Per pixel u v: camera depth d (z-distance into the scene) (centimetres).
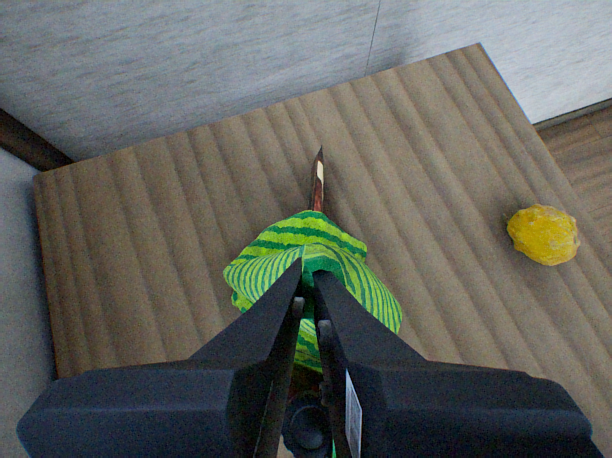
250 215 44.1
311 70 57.8
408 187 45.2
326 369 9.8
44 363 39.2
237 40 47.6
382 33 55.7
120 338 39.7
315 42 52.6
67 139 53.5
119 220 43.9
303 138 47.4
